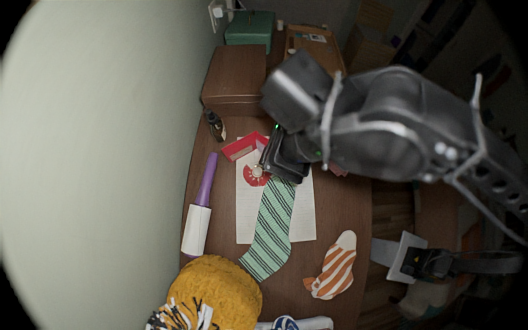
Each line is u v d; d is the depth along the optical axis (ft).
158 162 0.922
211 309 0.469
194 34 1.072
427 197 2.639
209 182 1.092
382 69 0.310
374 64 4.214
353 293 0.902
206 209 1.000
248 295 0.740
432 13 2.122
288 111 0.458
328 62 1.565
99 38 0.300
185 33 0.936
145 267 0.698
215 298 0.561
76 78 0.270
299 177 0.818
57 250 0.186
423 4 1.819
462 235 1.614
